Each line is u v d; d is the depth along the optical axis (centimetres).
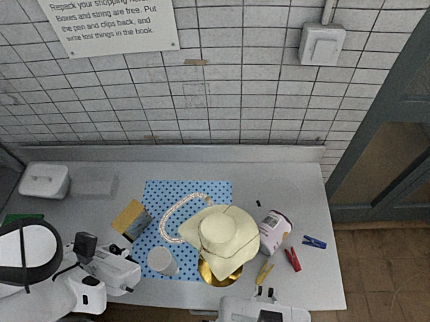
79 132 84.6
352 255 147.5
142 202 82.8
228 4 48.2
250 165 89.5
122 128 82.3
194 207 80.9
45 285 38.0
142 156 90.0
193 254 72.0
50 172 83.3
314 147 81.6
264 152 85.0
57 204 83.6
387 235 152.9
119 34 53.7
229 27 52.6
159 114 76.4
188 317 133.0
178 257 71.6
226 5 48.4
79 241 46.3
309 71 60.9
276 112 73.7
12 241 30.1
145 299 65.0
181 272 69.0
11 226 31.3
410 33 50.0
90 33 53.3
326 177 103.1
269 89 66.7
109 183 87.9
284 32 52.7
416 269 139.2
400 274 138.2
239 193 83.2
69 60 60.0
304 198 80.8
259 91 67.4
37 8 48.9
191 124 79.7
